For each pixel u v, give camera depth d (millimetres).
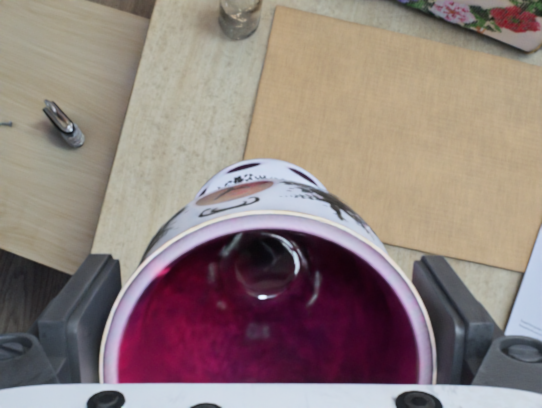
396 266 128
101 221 534
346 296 196
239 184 177
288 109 568
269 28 589
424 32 604
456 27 609
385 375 152
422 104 582
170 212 542
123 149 550
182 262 190
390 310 143
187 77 570
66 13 892
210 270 206
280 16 588
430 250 553
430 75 590
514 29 573
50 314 119
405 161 568
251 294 221
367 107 576
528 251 561
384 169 565
